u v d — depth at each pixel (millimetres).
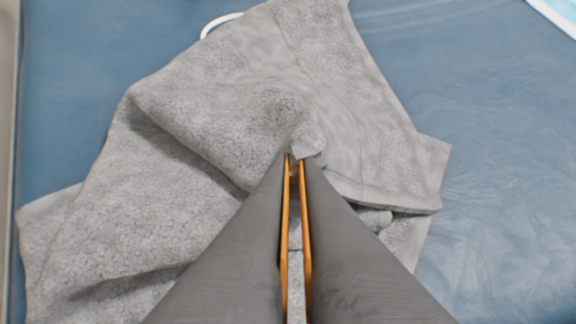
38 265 190
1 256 526
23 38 311
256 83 226
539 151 254
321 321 75
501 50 303
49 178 226
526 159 250
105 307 183
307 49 276
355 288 78
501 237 221
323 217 109
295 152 162
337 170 185
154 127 235
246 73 249
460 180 240
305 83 221
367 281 80
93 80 266
